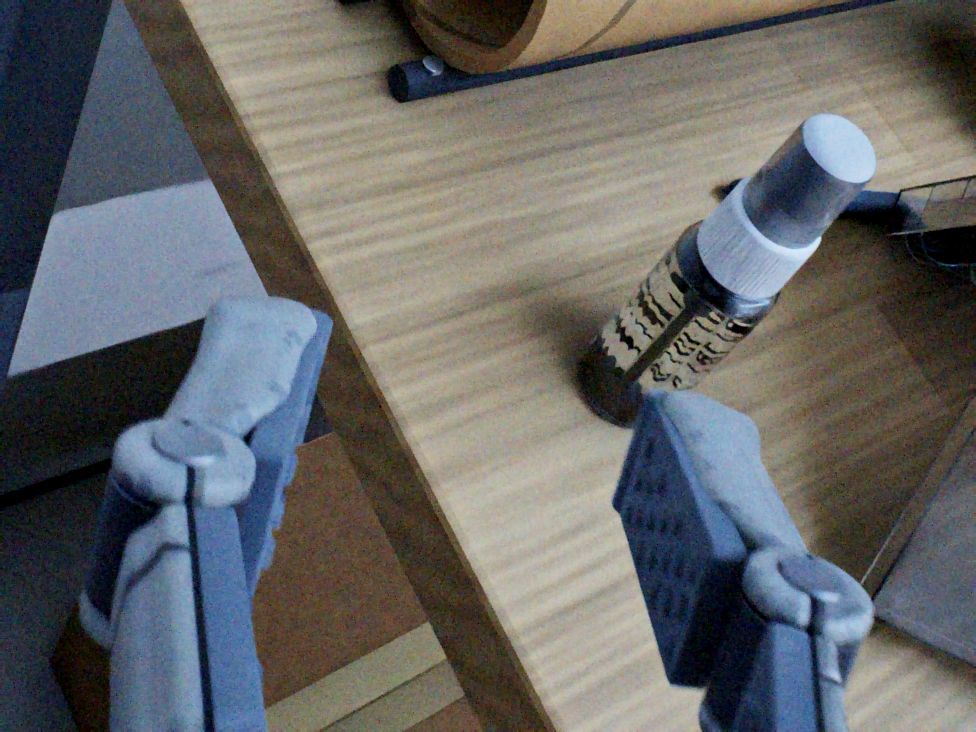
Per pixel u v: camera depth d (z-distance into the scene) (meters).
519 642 0.339
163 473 0.115
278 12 0.433
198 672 0.093
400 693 0.830
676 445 0.150
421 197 0.411
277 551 0.854
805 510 0.399
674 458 0.148
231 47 0.416
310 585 0.849
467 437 0.368
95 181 0.806
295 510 0.875
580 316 0.408
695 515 0.137
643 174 0.455
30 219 0.689
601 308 0.414
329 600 0.848
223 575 0.105
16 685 0.970
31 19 0.570
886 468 0.421
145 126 0.787
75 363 0.981
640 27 0.427
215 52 0.413
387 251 0.394
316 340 0.151
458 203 0.416
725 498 0.139
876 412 0.433
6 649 0.981
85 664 0.922
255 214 0.405
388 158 0.415
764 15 0.476
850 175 0.316
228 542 0.109
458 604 0.354
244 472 0.119
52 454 1.087
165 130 0.801
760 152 0.486
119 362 1.016
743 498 0.140
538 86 0.460
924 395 0.446
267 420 0.130
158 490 0.114
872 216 0.489
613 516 0.372
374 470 0.376
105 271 0.897
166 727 0.089
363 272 0.386
